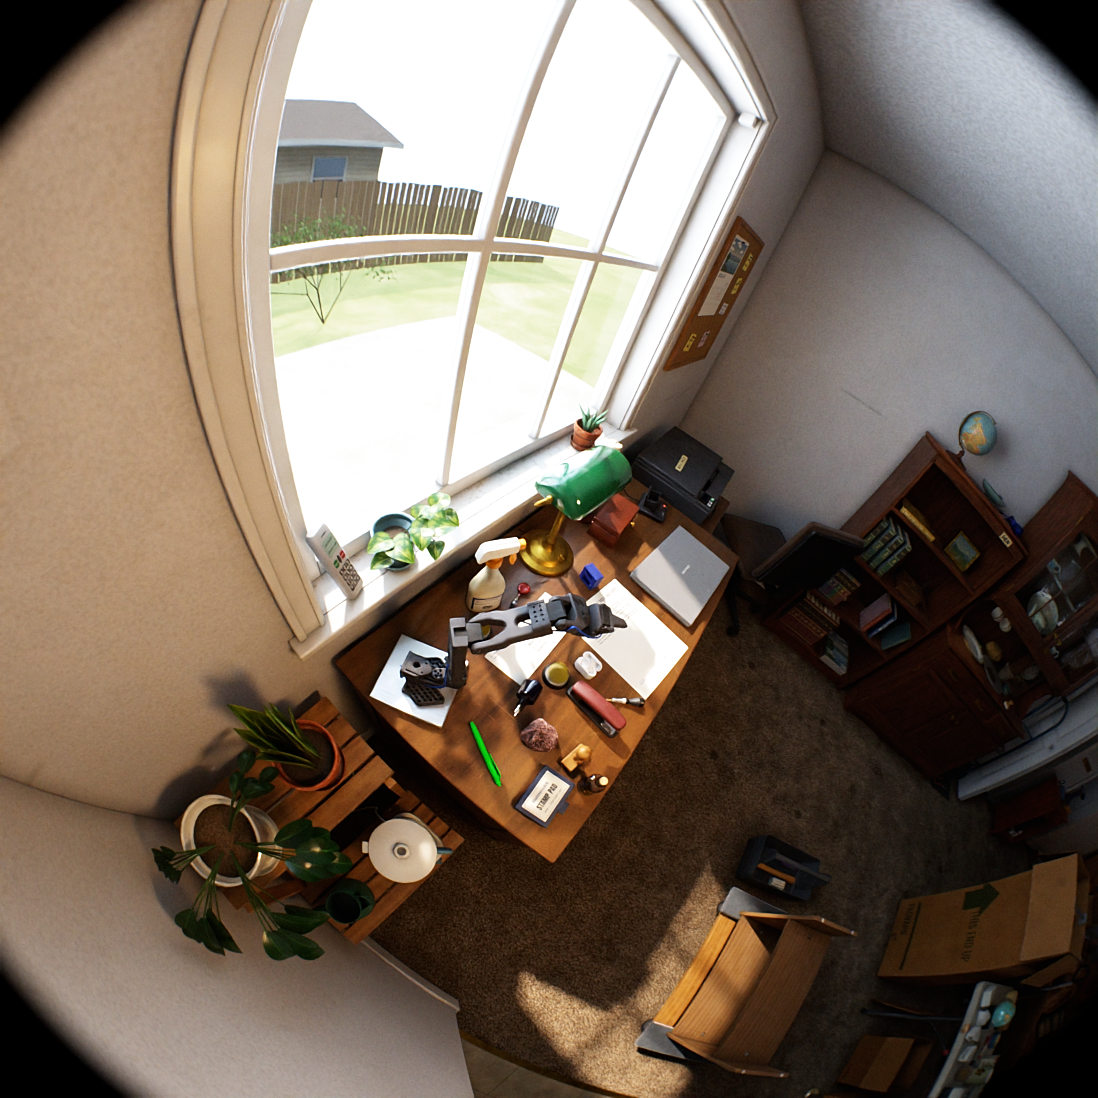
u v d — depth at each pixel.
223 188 0.132
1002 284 0.729
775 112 0.485
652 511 1.312
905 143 0.486
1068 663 0.876
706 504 1.415
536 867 1.124
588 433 1.122
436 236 0.418
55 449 0.134
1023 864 1.171
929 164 0.498
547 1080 0.494
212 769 0.538
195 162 0.098
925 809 1.570
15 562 0.118
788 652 2.148
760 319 1.641
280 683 0.625
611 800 1.364
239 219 0.161
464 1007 0.686
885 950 0.896
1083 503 0.703
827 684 2.062
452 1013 0.600
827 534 1.435
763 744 1.687
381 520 0.709
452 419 0.729
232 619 0.439
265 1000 0.221
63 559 0.173
